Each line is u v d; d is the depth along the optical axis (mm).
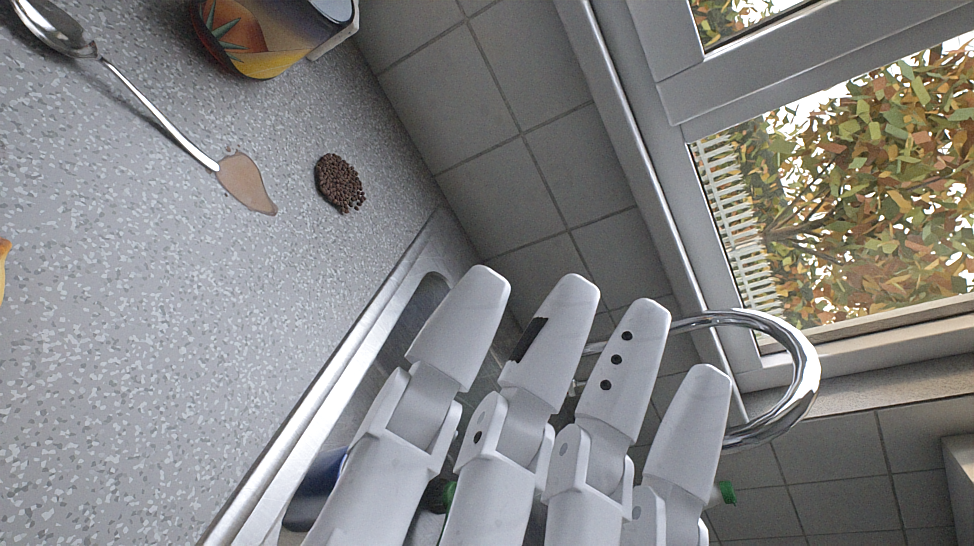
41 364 231
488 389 687
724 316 584
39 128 262
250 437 311
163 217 307
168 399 275
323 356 388
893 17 512
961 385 679
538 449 92
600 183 622
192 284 310
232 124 382
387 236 522
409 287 523
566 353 99
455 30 565
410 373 90
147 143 314
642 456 866
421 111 625
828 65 565
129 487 246
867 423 723
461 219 695
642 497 101
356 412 630
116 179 289
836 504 822
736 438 444
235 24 353
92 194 275
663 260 626
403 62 597
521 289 735
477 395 696
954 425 692
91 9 310
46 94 270
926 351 723
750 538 919
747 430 444
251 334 336
